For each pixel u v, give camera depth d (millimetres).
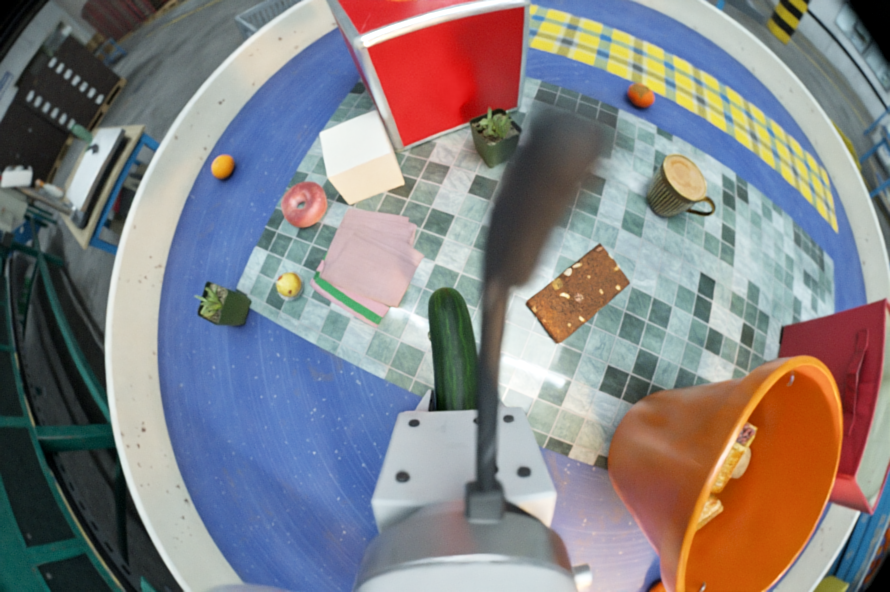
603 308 440
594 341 435
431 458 136
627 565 354
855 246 312
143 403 494
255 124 622
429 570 67
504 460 130
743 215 416
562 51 536
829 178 359
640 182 462
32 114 1699
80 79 1865
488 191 498
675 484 192
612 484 377
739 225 416
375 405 468
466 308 262
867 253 265
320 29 646
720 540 212
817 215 367
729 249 414
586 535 382
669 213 416
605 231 458
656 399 347
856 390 127
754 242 404
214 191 603
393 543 82
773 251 392
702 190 354
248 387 505
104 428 839
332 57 629
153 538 362
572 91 512
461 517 85
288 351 504
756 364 371
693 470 167
